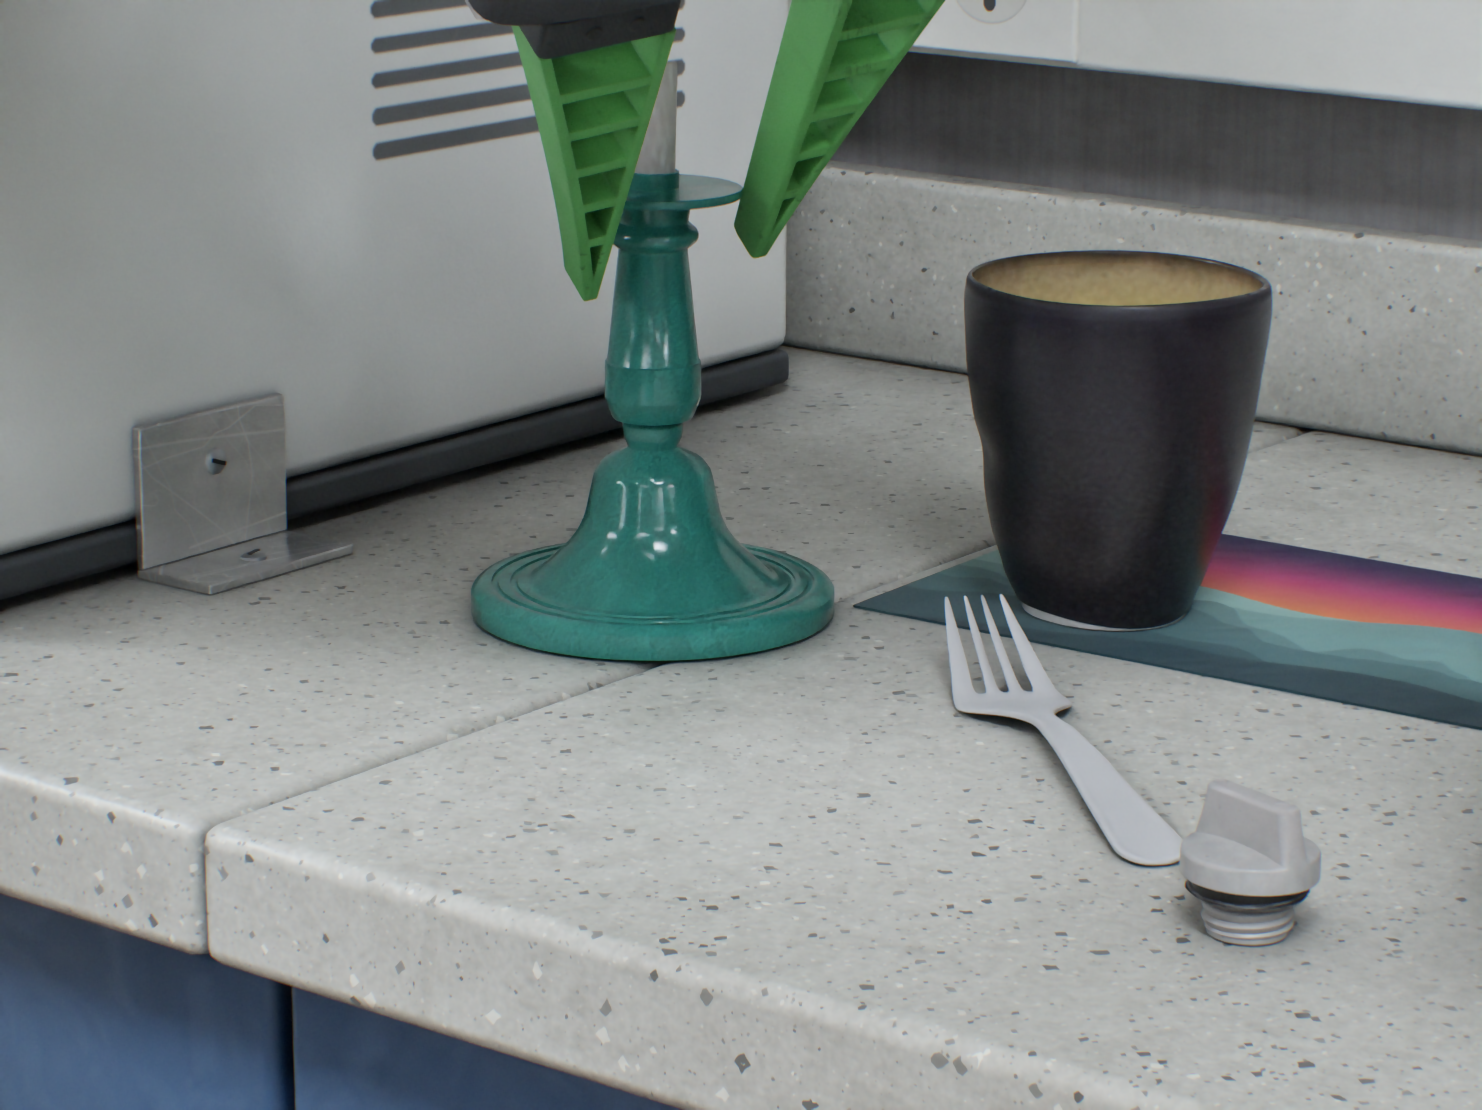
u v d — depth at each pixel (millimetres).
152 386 1078
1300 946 801
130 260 1064
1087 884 838
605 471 1035
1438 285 1238
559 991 812
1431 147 1254
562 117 938
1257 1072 733
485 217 1184
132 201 1061
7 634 1028
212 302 1093
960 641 986
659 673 996
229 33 1081
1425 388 1248
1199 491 1016
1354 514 1167
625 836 868
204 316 1091
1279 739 943
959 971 786
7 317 1029
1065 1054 742
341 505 1171
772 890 834
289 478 1138
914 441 1261
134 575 1089
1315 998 771
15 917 963
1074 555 1022
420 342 1169
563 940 810
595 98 955
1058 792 901
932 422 1289
